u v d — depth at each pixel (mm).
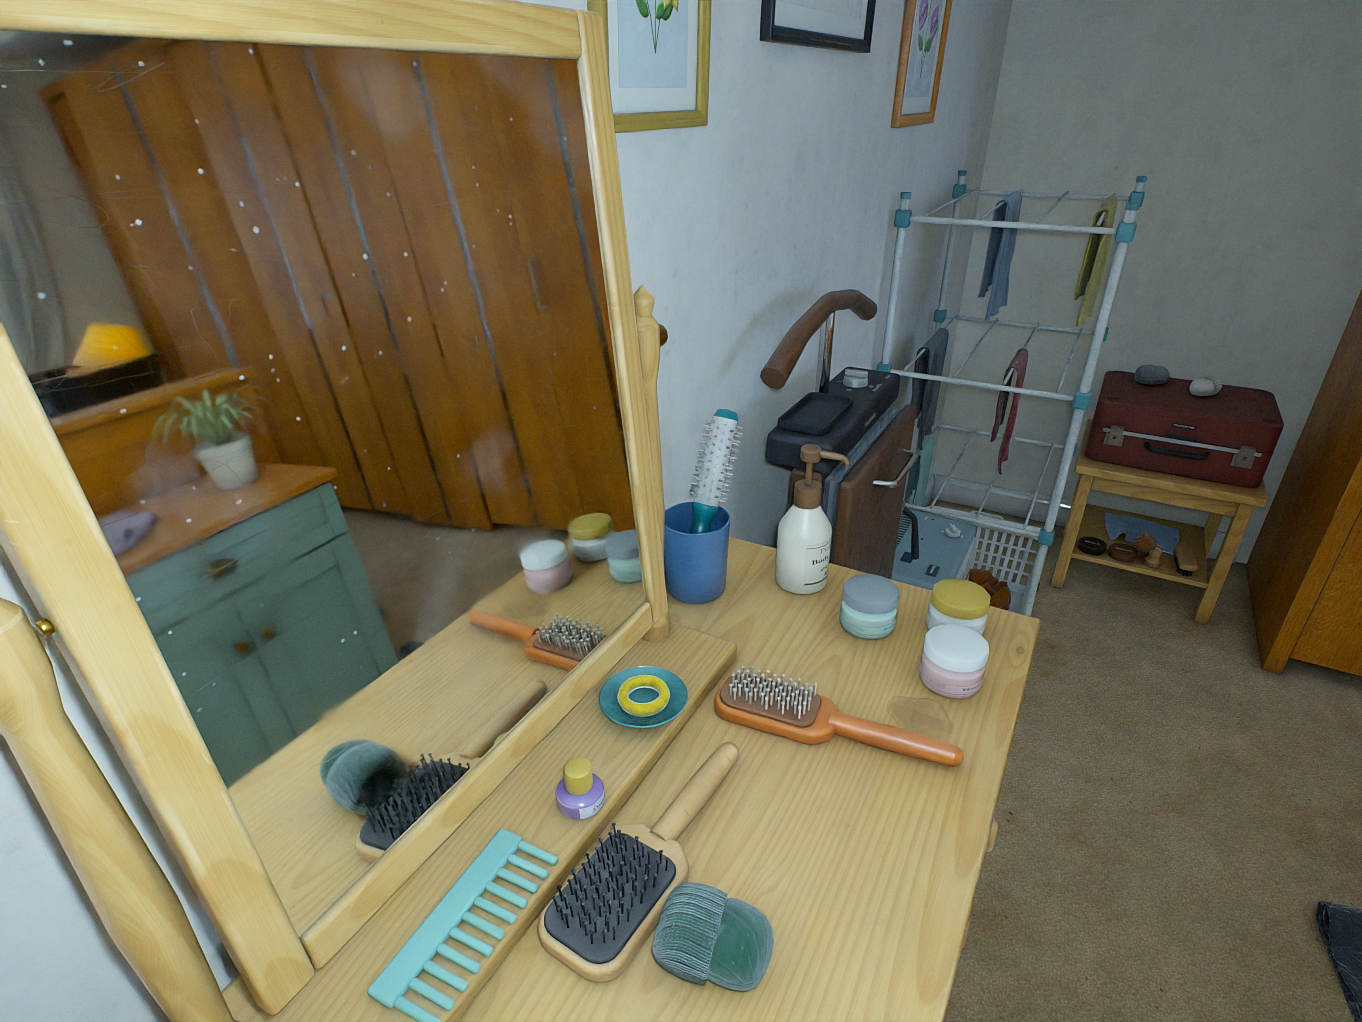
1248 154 2149
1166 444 2185
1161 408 2157
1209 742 1893
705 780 688
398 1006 515
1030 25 2262
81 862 366
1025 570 2580
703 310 1007
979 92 2159
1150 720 1961
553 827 646
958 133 2051
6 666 313
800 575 964
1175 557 2375
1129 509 2714
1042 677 2109
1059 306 2545
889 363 1804
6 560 396
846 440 1139
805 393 1446
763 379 1059
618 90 732
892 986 550
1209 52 2097
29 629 321
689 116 843
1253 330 2316
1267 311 2280
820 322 1123
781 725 756
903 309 1970
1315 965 1410
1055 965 1414
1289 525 2222
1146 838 1652
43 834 443
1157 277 2377
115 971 501
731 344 1107
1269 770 1814
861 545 1232
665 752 748
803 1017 532
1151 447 2176
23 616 319
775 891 616
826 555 963
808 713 763
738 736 766
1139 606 2395
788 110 1092
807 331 1088
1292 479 2313
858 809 686
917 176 1787
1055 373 2640
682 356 986
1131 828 1675
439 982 534
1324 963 1413
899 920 594
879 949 574
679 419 1019
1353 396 1972
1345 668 2031
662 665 828
